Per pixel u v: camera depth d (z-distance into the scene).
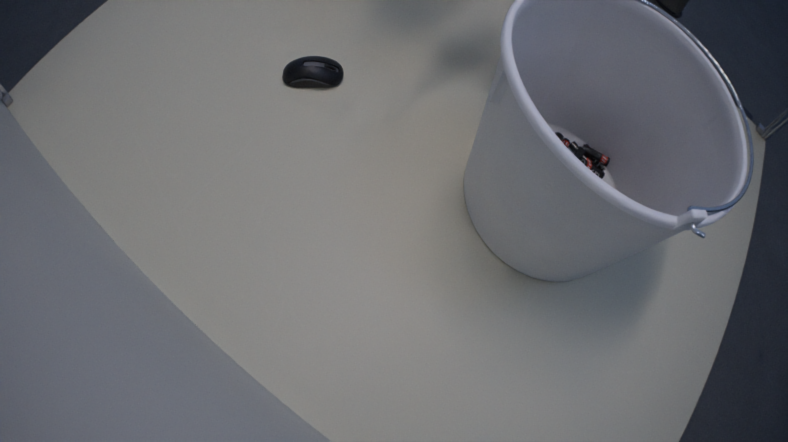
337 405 0.541
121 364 0.173
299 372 0.553
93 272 0.287
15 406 0.075
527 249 0.528
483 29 0.755
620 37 0.485
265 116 0.672
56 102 0.680
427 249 0.612
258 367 0.552
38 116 0.670
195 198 0.624
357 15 0.752
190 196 0.625
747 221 0.655
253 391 0.433
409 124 0.676
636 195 0.595
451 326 0.579
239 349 0.559
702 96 0.432
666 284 0.607
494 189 0.507
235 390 0.356
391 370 0.558
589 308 0.592
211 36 0.729
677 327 0.584
